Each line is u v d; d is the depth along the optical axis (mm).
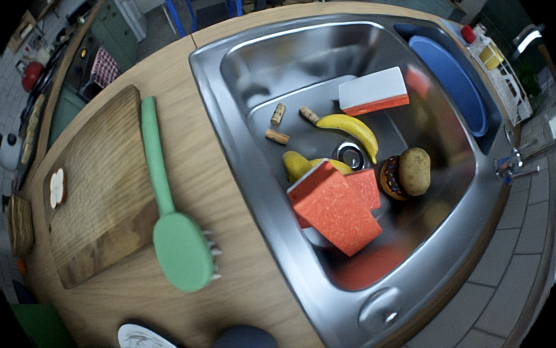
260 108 401
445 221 179
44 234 155
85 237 150
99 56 536
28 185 176
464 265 163
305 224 302
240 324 156
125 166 173
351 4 288
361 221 233
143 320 147
